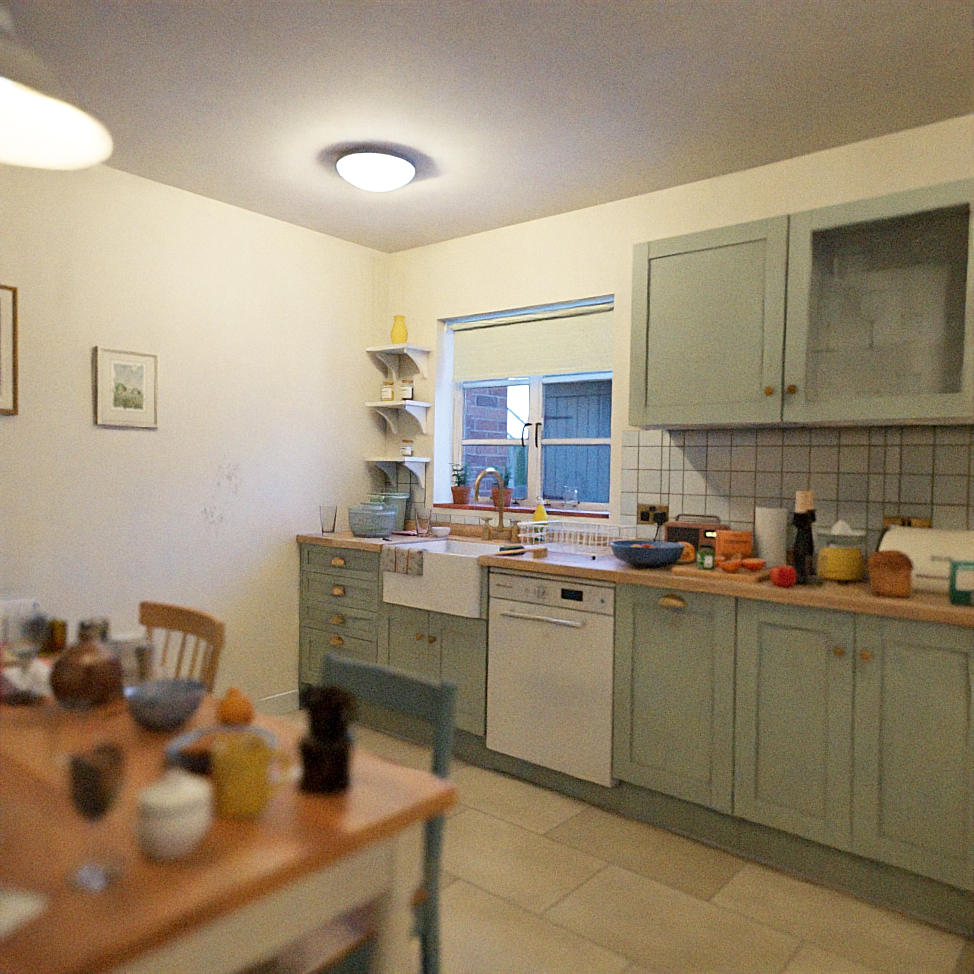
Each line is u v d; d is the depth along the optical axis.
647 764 2.792
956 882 2.190
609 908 2.299
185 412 3.552
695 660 2.672
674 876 2.486
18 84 1.265
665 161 3.078
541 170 3.187
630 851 2.638
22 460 3.049
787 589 2.460
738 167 3.131
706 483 3.259
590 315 3.740
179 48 2.326
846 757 2.363
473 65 2.375
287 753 1.397
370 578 3.709
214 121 2.806
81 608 3.233
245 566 3.813
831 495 2.944
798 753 2.459
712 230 2.898
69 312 3.164
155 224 3.425
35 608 3.101
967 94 2.534
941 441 2.717
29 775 1.293
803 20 2.127
